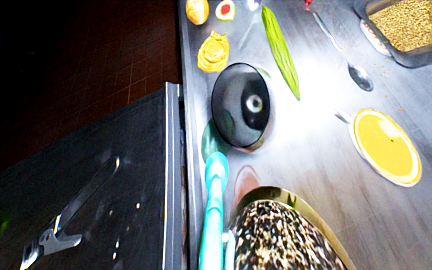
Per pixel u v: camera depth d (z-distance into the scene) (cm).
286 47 33.6
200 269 11.4
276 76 34.6
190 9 42.0
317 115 30.1
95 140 38.5
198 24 45.9
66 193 35.6
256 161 29.6
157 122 36.3
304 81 32.9
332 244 19.0
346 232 24.4
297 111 31.1
